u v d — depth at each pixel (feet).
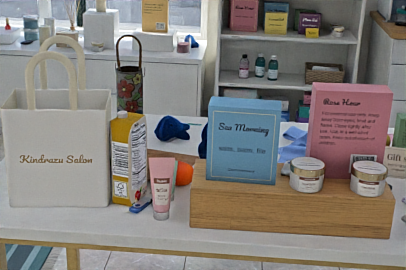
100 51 11.567
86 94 4.463
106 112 4.147
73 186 4.232
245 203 3.981
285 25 11.313
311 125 4.088
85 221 4.116
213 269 7.920
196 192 3.976
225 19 12.065
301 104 11.966
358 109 3.982
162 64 11.433
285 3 11.498
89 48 11.827
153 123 5.873
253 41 12.176
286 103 11.927
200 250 3.962
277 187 4.019
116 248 4.240
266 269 7.956
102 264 7.949
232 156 4.003
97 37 11.768
